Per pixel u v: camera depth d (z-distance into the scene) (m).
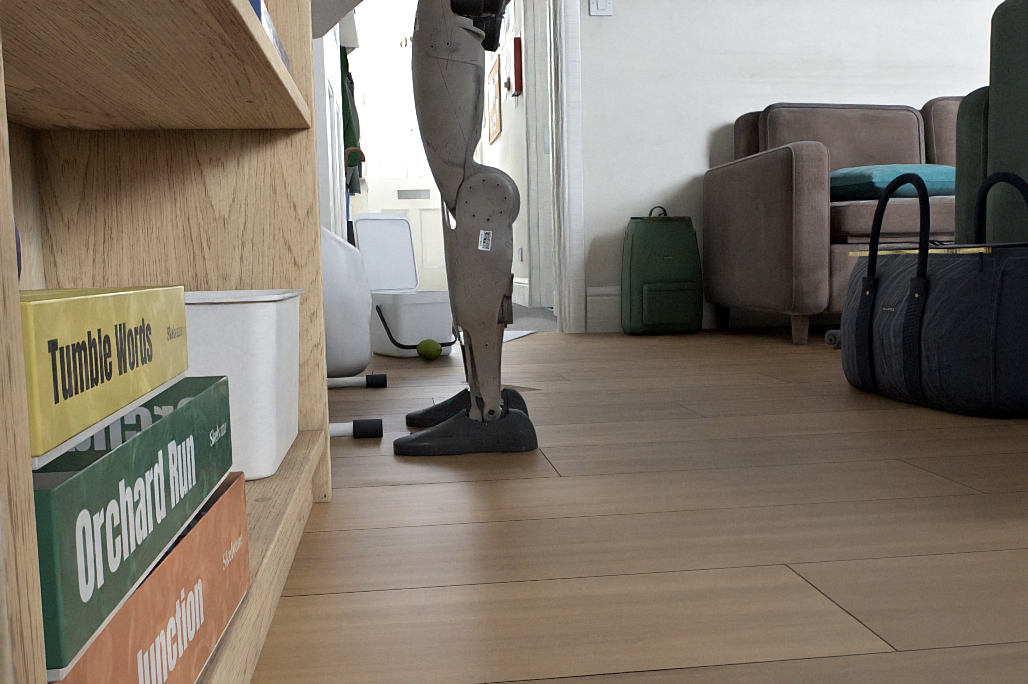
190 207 1.043
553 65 3.532
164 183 1.037
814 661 0.631
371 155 8.876
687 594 0.762
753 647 0.656
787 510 1.007
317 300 1.068
